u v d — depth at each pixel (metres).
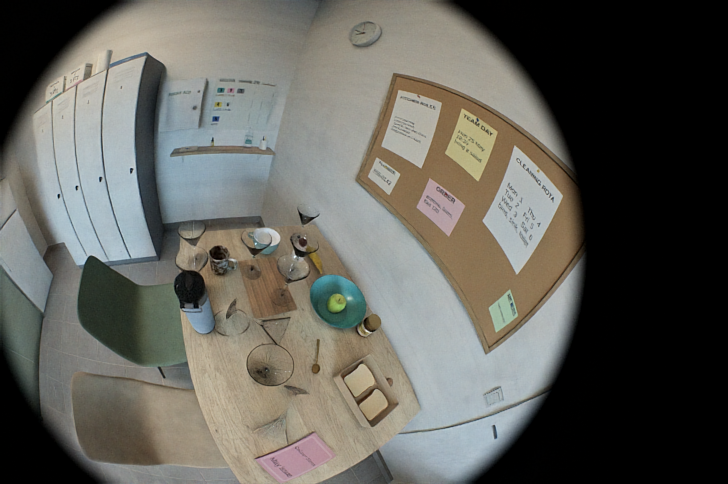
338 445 0.296
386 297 0.689
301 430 0.345
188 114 0.981
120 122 0.546
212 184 1.674
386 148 0.574
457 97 0.191
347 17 0.287
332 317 0.676
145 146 0.921
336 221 0.963
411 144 0.464
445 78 0.184
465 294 0.344
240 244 0.855
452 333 0.376
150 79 0.518
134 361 0.463
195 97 0.895
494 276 0.239
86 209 0.762
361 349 0.595
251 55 0.820
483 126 0.160
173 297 0.846
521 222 0.128
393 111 0.475
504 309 0.180
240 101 1.159
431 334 0.463
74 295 0.813
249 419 0.353
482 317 0.263
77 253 0.899
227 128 1.314
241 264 0.771
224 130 1.324
